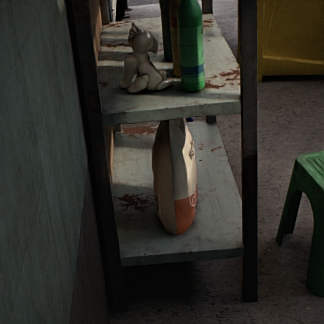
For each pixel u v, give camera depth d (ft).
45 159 2.728
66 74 3.720
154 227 5.271
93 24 5.358
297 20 9.009
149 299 5.299
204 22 6.182
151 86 4.610
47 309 2.467
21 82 2.351
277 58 9.270
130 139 6.890
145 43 4.486
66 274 3.034
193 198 5.112
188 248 4.948
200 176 5.966
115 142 6.864
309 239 5.799
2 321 1.776
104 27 6.446
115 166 6.352
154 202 5.635
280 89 9.154
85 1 3.997
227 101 4.314
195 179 5.183
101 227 5.147
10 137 2.084
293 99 8.769
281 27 9.106
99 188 4.644
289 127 7.978
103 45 5.867
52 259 2.681
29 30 2.617
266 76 9.693
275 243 5.804
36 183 2.471
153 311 5.158
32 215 2.336
